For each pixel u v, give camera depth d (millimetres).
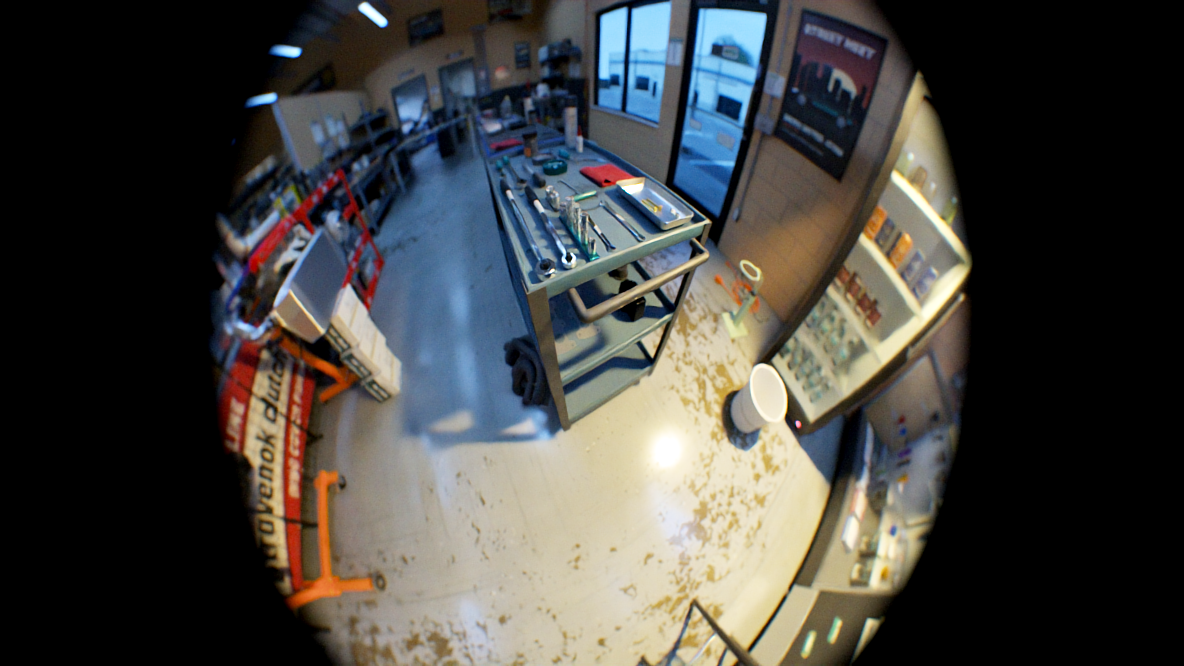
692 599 555
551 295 407
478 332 1395
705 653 365
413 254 1943
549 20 2927
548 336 471
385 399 1029
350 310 728
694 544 720
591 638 484
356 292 1318
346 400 950
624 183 656
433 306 1516
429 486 811
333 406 887
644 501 870
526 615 532
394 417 983
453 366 1238
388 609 333
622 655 425
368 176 2015
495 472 921
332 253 651
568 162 845
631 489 907
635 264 974
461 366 1244
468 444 983
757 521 716
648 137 2341
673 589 603
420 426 989
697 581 607
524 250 487
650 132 2275
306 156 861
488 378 1214
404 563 527
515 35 3355
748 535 686
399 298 1564
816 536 519
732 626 417
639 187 680
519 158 912
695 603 522
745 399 950
